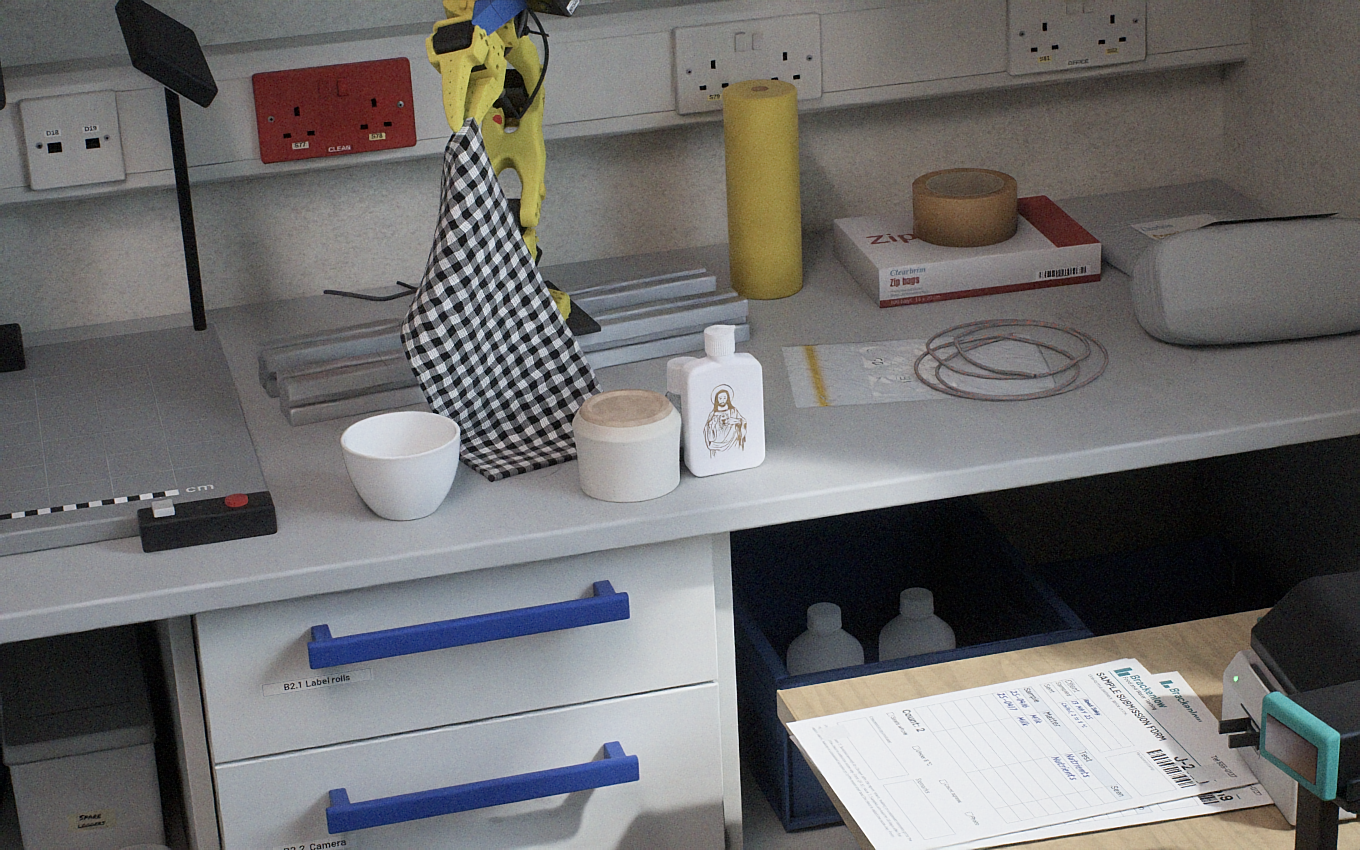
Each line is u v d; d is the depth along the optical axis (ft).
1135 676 7.115
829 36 8.675
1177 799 6.556
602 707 7.356
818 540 9.098
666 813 7.534
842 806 6.693
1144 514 9.803
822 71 8.712
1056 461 7.305
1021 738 6.847
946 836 6.424
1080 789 6.604
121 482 7.229
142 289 8.567
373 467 6.955
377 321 8.086
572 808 7.447
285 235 8.626
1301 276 7.855
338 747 7.189
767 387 7.828
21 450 7.461
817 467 7.289
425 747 7.256
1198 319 7.809
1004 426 7.494
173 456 7.378
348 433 7.114
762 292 8.480
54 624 6.711
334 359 7.939
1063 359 7.934
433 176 8.685
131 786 7.806
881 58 8.750
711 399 7.178
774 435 7.502
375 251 8.725
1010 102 9.128
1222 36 9.046
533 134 7.744
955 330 8.186
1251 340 7.925
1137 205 9.198
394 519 7.076
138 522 6.988
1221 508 9.603
